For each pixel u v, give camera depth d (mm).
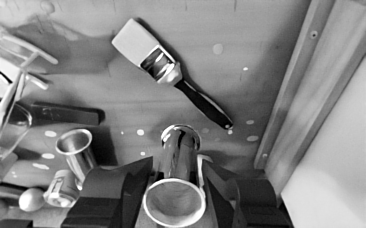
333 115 214
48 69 239
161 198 176
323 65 206
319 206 240
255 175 403
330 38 196
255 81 258
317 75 216
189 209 167
